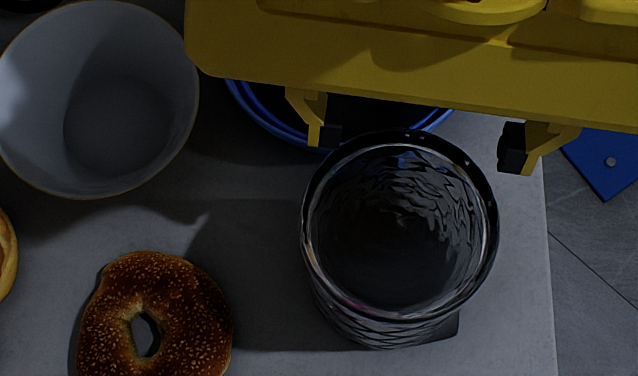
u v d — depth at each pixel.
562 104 0.316
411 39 0.298
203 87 0.558
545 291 0.519
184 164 0.544
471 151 0.543
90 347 0.487
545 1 0.277
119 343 0.489
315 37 0.302
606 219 1.449
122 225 0.533
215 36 0.307
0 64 0.505
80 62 0.543
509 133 0.363
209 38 0.308
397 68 0.311
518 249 0.526
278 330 0.515
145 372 0.482
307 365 0.509
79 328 0.516
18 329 0.517
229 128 0.550
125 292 0.500
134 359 0.491
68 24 0.522
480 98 0.319
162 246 0.529
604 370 1.382
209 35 0.307
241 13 0.297
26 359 0.512
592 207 1.455
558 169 1.474
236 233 0.531
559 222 1.449
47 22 0.515
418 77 0.313
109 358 0.484
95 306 0.498
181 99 0.525
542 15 0.283
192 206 0.536
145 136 0.546
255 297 0.520
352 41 0.302
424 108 0.549
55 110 0.543
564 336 1.397
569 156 1.468
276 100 0.551
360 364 0.509
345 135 0.544
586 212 1.453
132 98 0.553
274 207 0.535
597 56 0.297
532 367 0.507
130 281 0.501
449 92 0.318
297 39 0.304
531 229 0.529
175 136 0.518
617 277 1.422
